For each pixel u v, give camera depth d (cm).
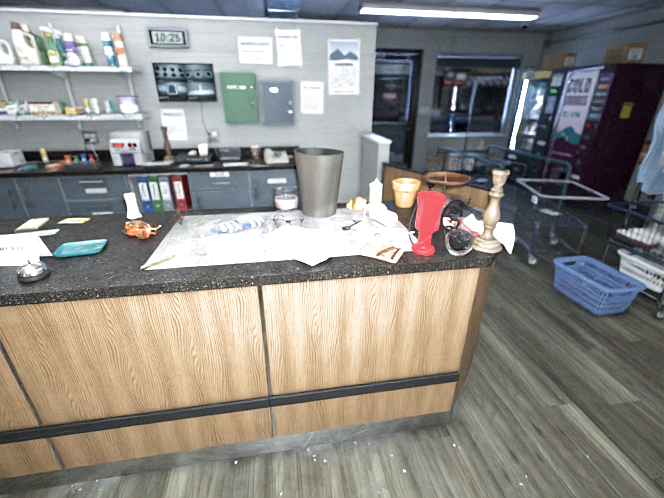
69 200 274.0
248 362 125.2
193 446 138.0
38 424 120.6
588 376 188.9
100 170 267.4
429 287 125.1
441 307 130.0
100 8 367.5
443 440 153.4
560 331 225.1
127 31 277.0
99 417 123.9
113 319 108.8
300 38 299.6
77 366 113.7
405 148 647.6
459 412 167.1
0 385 111.7
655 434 156.5
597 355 204.3
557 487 135.1
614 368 194.5
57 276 106.5
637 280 238.9
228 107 300.6
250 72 303.8
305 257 116.2
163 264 113.7
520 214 449.6
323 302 119.9
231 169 282.6
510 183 611.0
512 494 132.7
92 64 274.1
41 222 149.1
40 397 116.2
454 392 152.3
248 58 298.8
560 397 175.6
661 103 427.4
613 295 230.3
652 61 434.4
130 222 141.1
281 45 299.2
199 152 299.7
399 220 155.7
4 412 116.2
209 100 299.4
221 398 130.1
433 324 132.9
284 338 123.4
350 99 327.4
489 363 197.9
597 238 373.9
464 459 145.4
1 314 102.0
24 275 102.0
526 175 552.1
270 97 307.6
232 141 324.9
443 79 586.9
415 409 151.9
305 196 155.0
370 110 334.7
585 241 366.0
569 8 437.6
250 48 296.0
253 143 328.9
